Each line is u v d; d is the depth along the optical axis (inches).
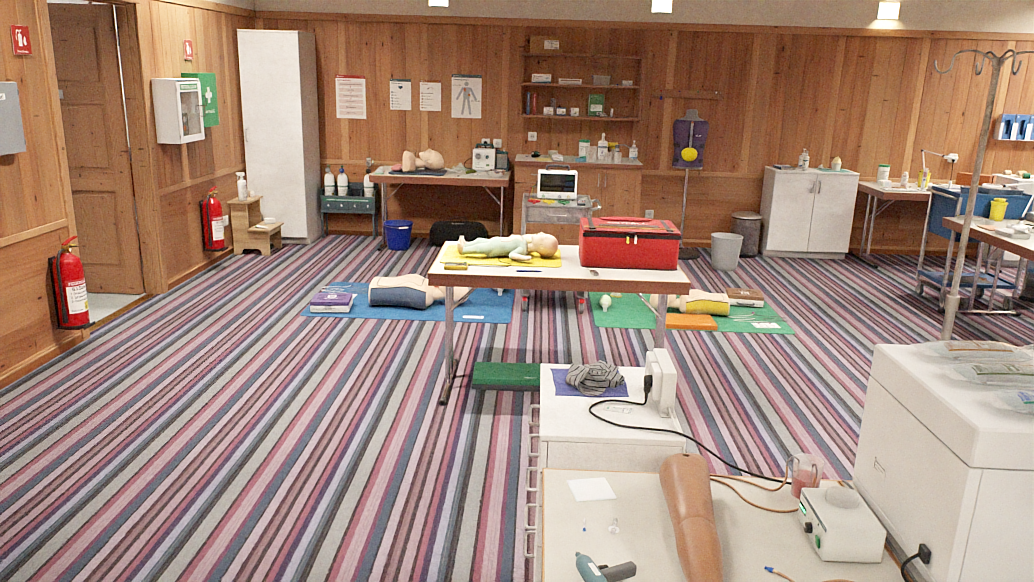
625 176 289.74
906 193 282.04
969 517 57.46
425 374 178.78
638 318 223.64
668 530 68.60
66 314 179.20
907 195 282.23
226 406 159.07
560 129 308.85
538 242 164.04
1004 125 300.18
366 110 309.09
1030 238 204.63
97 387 166.31
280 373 176.80
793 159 309.32
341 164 315.24
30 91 170.44
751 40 297.61
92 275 230.90
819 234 301.18
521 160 289.31
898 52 297.21
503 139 310.58
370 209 311.93
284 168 293.29
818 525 65.40
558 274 153.86
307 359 185.66
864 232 303.66
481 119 308.71
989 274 254.18
